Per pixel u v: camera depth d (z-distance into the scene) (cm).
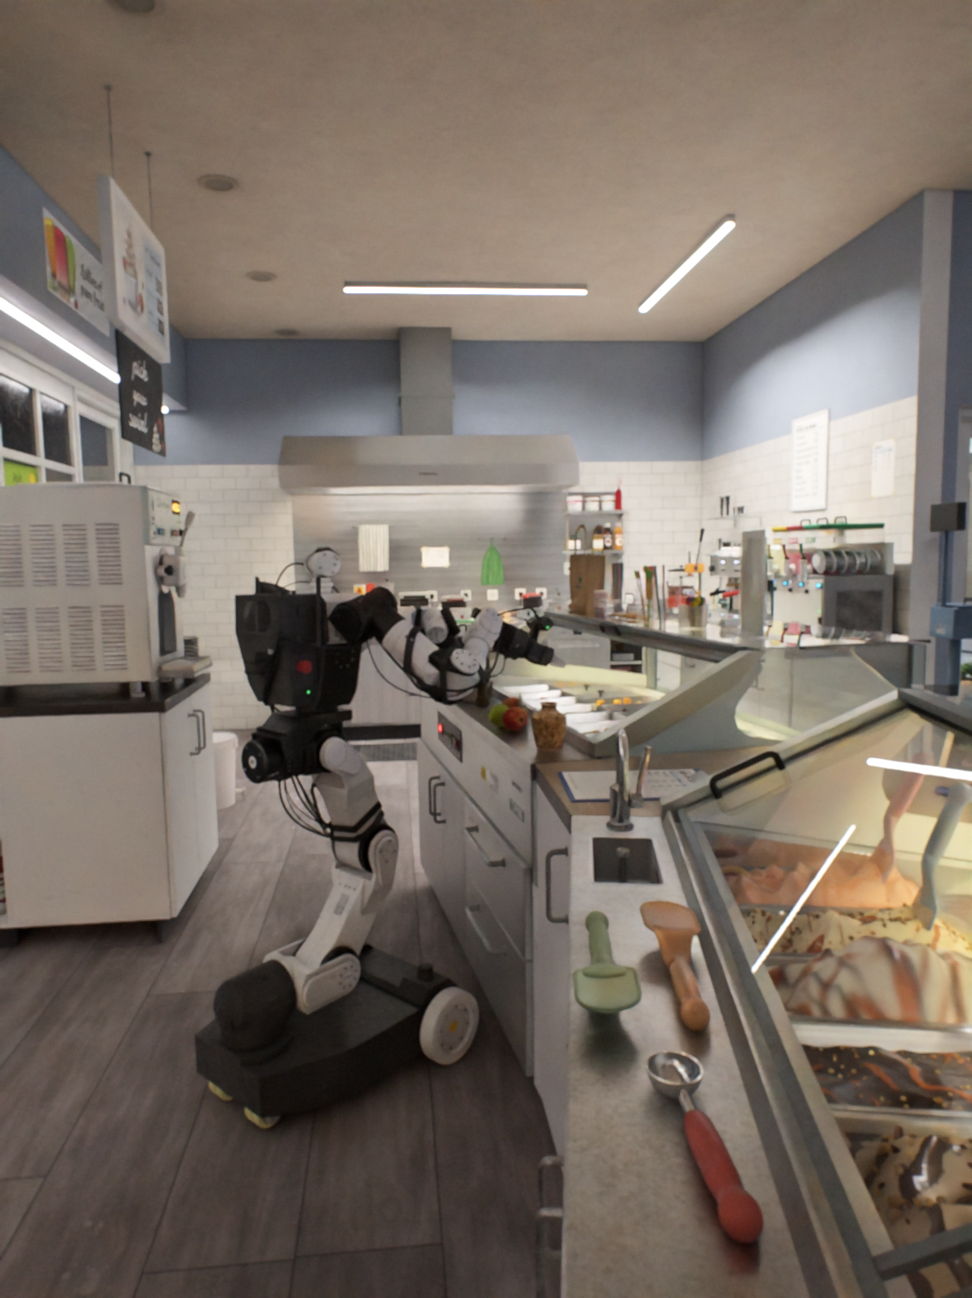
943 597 395.6
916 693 142.1
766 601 524.5
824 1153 65.2
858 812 152.5
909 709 145.6
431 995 238.7
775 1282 57.5
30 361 490.5
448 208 433.1
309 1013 223.6
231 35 287.0
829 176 403.9
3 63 300.7
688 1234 61.7
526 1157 200.8
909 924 121.5
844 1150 69.4
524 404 708.6
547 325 658.0
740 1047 82.7
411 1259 172.2
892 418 452.3
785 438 574.5
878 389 464.4
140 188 403.5
